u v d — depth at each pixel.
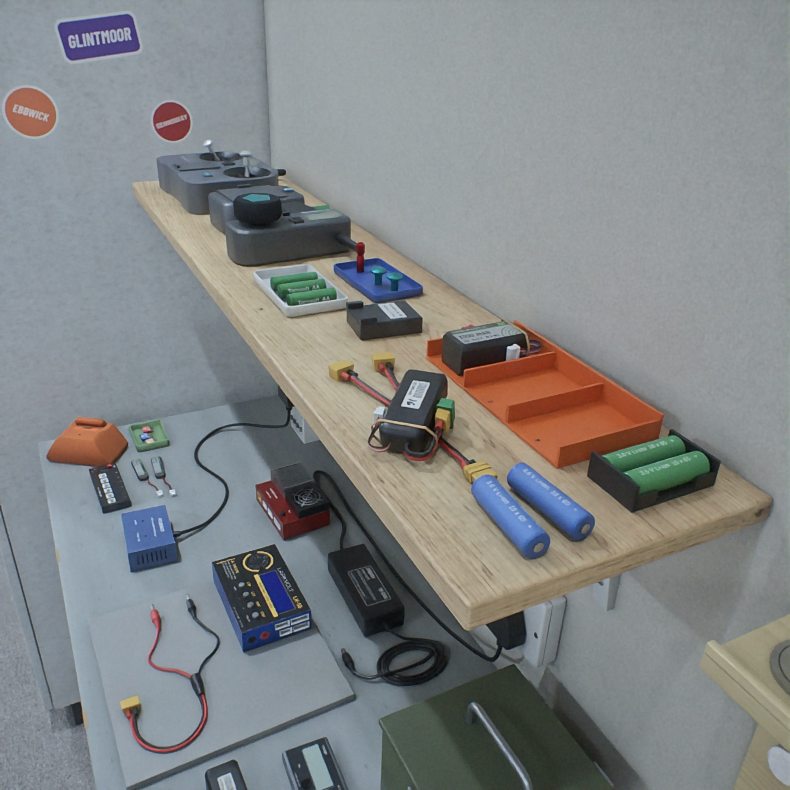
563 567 0.436
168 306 1.336
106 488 1.176
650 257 0.564
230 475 1.241
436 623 0.972
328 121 1.051
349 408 0.588
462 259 0.803
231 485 1.217
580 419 0.580
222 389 1.459
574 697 0.772
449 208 0.807
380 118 0.909
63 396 1.323
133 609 0.963
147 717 0.826
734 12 0.465
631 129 0.557
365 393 0.610
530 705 0.726
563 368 0.644
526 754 0.680
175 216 1.026
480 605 0.410
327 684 0.872
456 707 0.721
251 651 0.910
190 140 1.229
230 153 1.188
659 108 0.530
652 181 0.548
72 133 1.148
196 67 1.185
